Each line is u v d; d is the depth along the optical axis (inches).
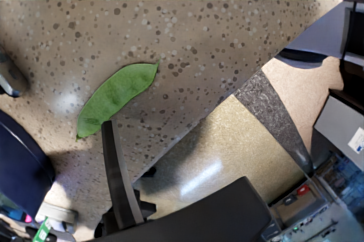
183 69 3.55
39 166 3.32
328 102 51.41
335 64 42.60
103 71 3.06
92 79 3.08
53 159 4.04
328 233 67.33
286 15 3.16
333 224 68.01
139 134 4.35
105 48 2.78
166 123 4.36
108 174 2.04
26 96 2.61
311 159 89.45
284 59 11.17
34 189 2.87
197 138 46.14
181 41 3.15
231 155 55.89
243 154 57.69
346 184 108.36
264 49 3.68
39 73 2.48
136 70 3.13
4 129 2.26
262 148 59.06
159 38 2.99
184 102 4.10
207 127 44.49
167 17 2.76
